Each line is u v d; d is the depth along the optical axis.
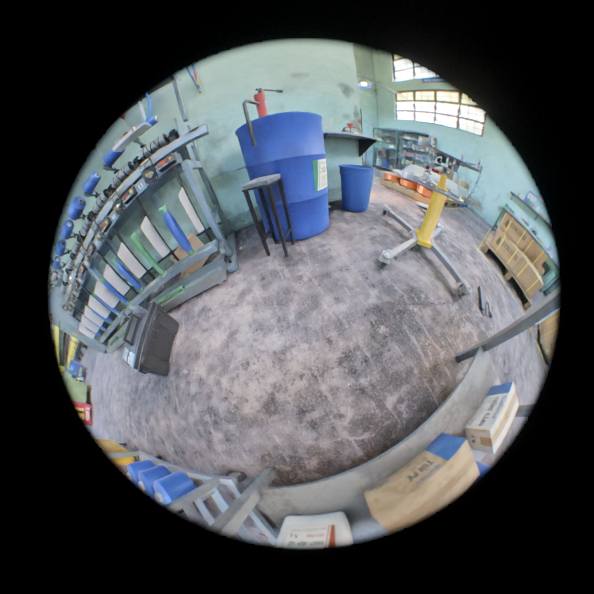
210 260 1.061
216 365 0.562
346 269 0.802
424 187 1.229
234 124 0.474
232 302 0.767
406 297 0.647
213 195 0.815
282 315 0.684
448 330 0.492
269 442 0.352
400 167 3.283
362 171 0.855
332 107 0.510
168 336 0.616
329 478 0.157
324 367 0.525
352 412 0.403
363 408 0.404
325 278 0.782
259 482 0.160
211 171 0.732
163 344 0.560
